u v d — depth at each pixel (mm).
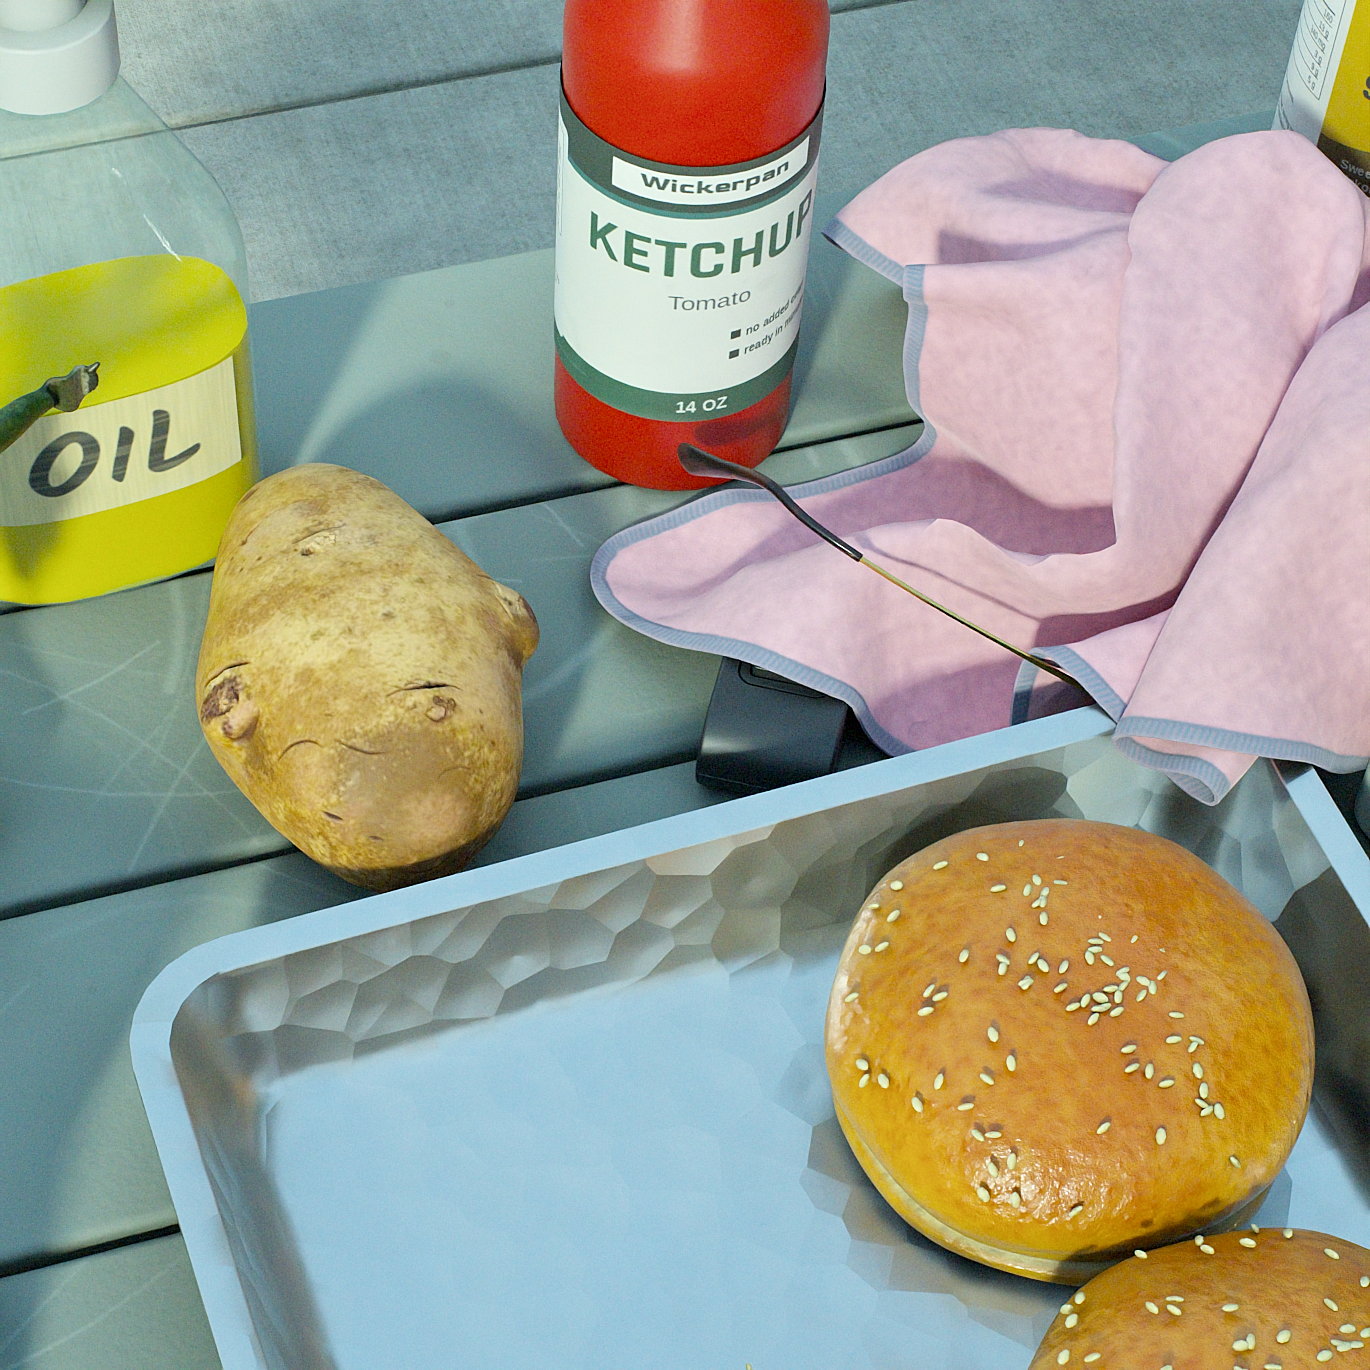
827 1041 668
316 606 704
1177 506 742
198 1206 629
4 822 735
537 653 774
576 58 717
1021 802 719
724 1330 659
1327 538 711
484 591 723
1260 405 752
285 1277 658
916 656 763
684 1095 694
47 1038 699
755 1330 659
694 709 766
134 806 740
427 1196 676
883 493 811
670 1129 689
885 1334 660
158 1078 648
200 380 737
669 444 793
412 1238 669
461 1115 689
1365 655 727
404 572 712
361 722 689
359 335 840
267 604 708
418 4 1883
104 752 749
